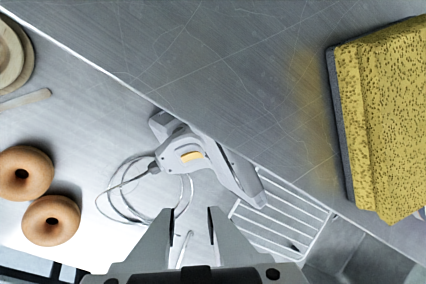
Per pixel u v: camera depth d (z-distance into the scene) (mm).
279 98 165
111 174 542
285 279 118
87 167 524
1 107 452
